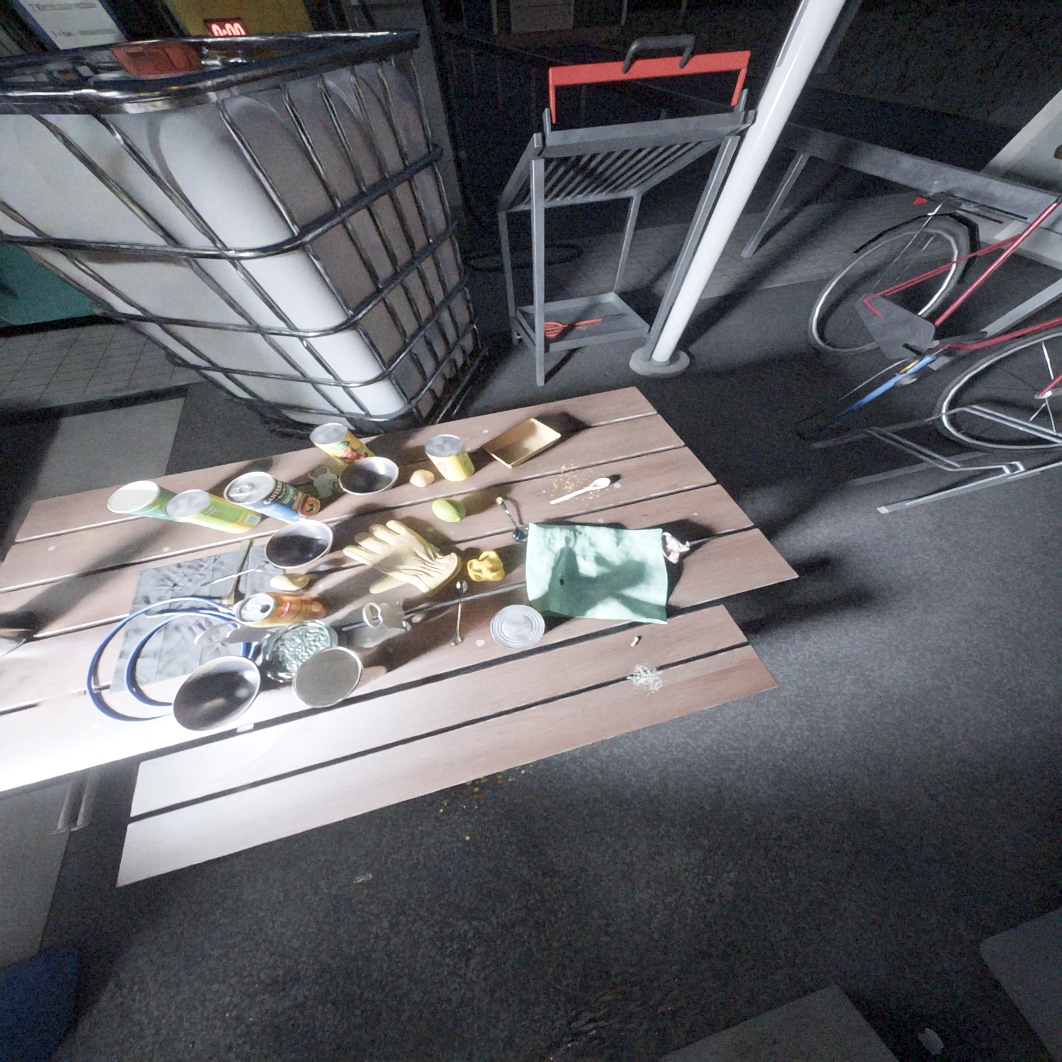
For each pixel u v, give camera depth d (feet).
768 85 2.930
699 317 7.003
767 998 2.368
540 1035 2.313
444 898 2.672
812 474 4.775
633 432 2.267
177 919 2.654
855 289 7.415
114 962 2.545
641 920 2.580
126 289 2.875
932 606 3.760
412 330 3.968
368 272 3.092
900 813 2.859
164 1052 2.321
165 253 2.327
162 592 1.752
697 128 3.006
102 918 2.669
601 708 2.191
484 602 1.678
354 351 3.272
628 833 2.842
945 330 6.509
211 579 1.782
